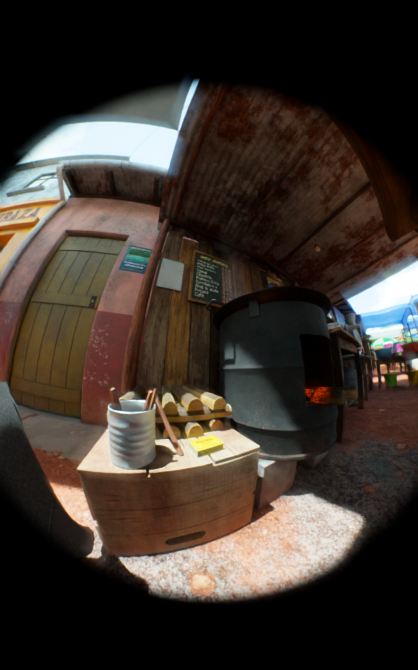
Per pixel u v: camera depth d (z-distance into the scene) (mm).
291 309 407
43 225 681
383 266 1267
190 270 1081
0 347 415
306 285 2218
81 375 813
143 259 1175
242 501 209
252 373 420
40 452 247
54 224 756
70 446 395
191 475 191
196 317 1000
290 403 338
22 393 511
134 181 1023
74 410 721
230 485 212
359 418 687
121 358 928
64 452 334
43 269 732
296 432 307
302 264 1754
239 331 494
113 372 879
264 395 379
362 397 865
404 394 702
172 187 863
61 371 740
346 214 824
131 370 704
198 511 169
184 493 174
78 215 912
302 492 264
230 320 552
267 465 288
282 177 679
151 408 242
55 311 787
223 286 1174
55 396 664
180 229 1342
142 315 811
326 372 528
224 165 673
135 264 1129
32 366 612
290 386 351
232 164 659
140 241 1209
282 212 1071
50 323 752
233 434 341
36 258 658
